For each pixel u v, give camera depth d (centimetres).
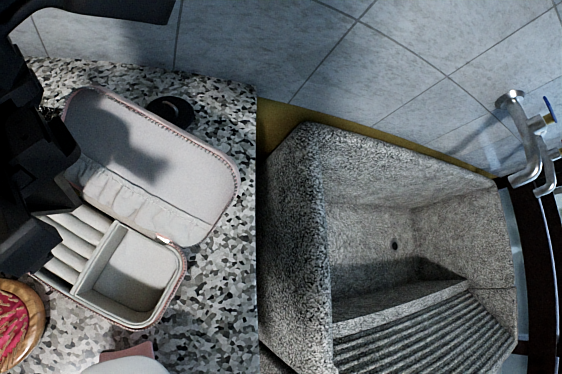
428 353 39.0
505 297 51.4
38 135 5.2
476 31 16.0
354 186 56.4
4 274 10.5
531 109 26.8
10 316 8.9
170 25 16.6
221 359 15.6
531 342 42.5
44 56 15.9
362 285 69.2
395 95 27.8
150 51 19.2
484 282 59.0
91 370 9.0
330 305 24.9
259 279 38.8
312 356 22.1
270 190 38.3
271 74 24.4
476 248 64.1
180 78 22.3
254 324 17.8
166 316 15.2
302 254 26.6
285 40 19.7
